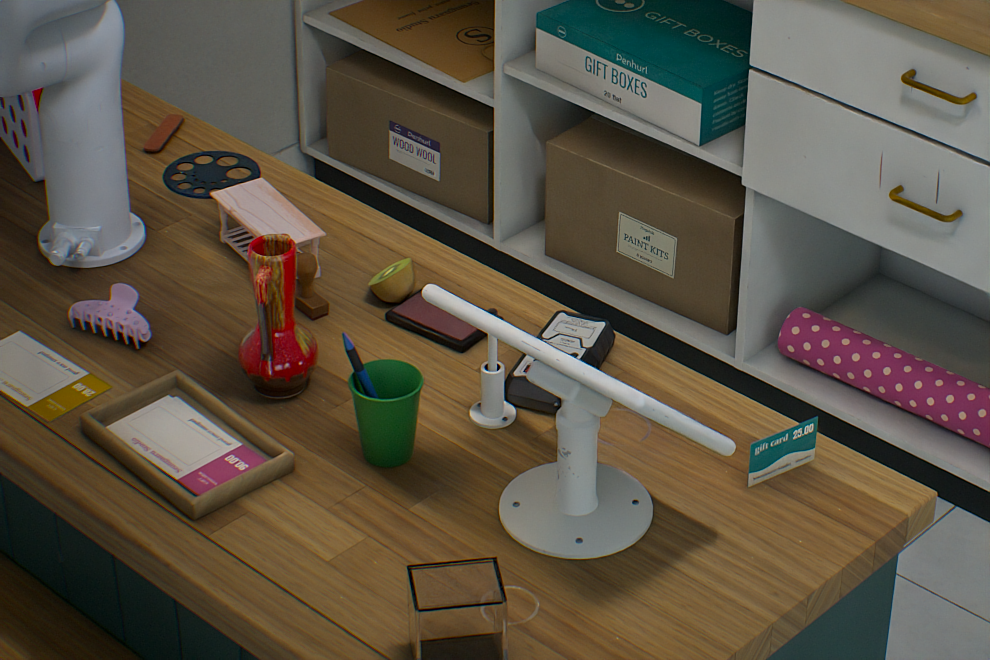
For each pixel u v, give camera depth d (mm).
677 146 3770
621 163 3953
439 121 4179
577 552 2087
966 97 3277
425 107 4188
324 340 2386
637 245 3969
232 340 2375
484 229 4196
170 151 2732
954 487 3688
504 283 2509
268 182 2678
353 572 2050
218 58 4218
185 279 2476
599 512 2136
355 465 2195
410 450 2201
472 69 4123
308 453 2207
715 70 3752
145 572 2075
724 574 2081
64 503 2134
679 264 3925
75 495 2121
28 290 2436
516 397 2293
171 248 2533
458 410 2288
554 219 4073
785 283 3874
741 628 2014
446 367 2356
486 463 2212
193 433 2210
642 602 2038
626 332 4076
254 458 2180
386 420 2157
